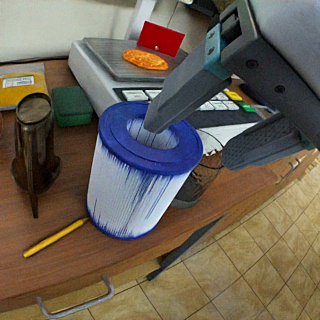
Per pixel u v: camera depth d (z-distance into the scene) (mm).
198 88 104
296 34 55
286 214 1873
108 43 460
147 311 965
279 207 1906
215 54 85
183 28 727
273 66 72
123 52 428
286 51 63
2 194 245
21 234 224
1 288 168
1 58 453
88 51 439
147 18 507
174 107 121
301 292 1296
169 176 195
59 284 207
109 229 261
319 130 96
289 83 76
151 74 397
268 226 1683
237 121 423
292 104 86
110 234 268
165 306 1013
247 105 496
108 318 874
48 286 198
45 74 475
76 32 541
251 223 1643
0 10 343
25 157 209
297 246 1631
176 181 210
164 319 957
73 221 265
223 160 185
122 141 192
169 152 204
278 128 142
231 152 179
